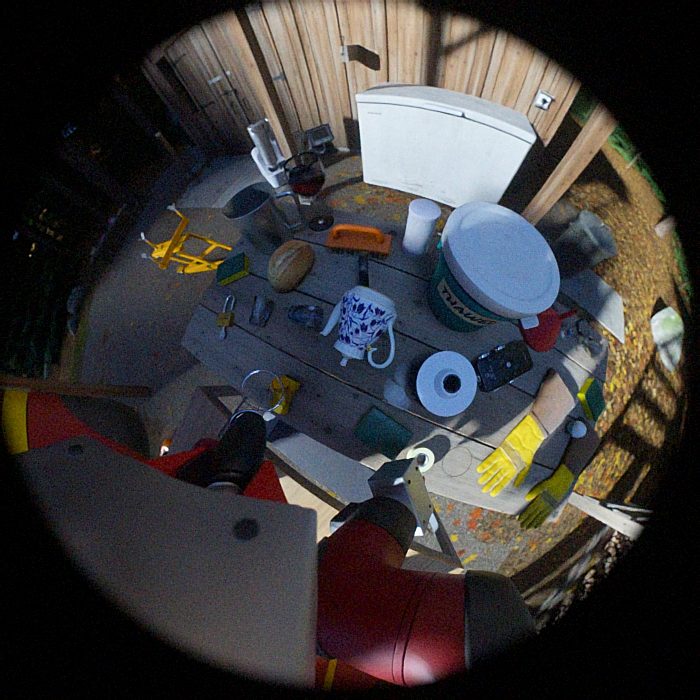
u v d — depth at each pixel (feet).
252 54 1.048
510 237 0.702
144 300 5.662
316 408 1.310
